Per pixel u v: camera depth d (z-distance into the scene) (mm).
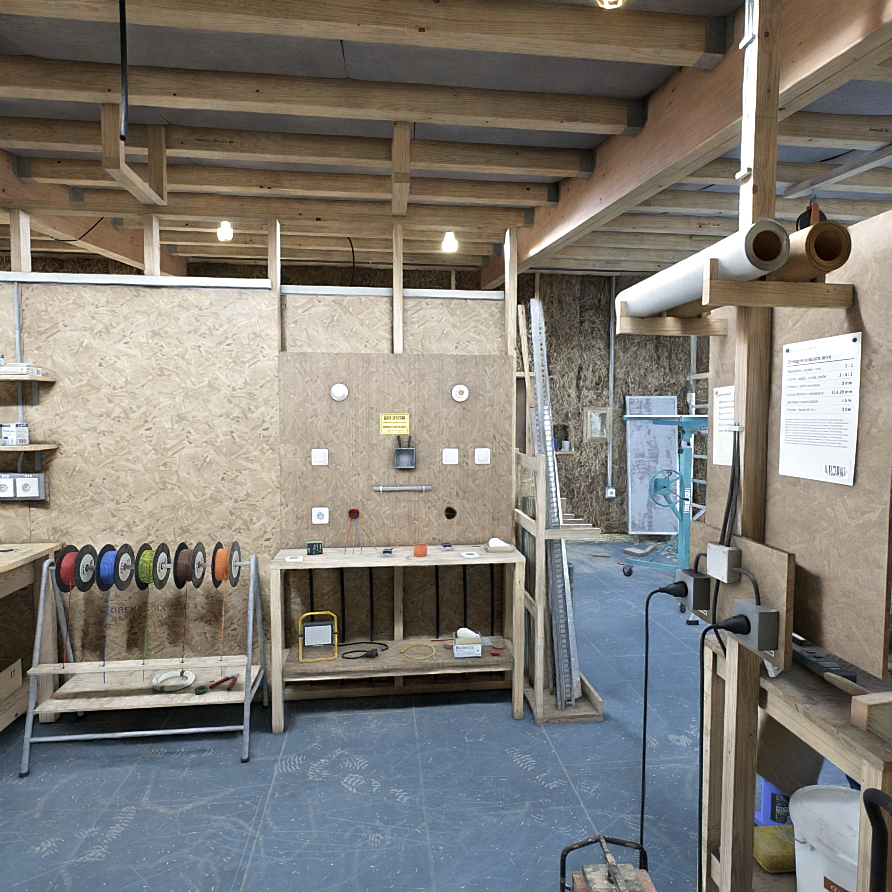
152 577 2475
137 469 2760
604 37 1840
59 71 2205
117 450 2745
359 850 1914
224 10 1705
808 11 1525
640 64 2147
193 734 2604
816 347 1187
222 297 2762
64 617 2585
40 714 2697
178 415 2768
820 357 1176
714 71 1954
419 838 1969
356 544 2902
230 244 5174
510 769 2353
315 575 2974
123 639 2796
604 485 6899
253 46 2043
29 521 2717
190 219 2791
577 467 6814
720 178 3160
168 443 2770
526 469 6710
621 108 2466
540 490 2632
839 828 1311
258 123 2732
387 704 2878
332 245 5259
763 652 1240
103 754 2449
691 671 3258
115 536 2765
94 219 4184
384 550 2718
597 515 6867
